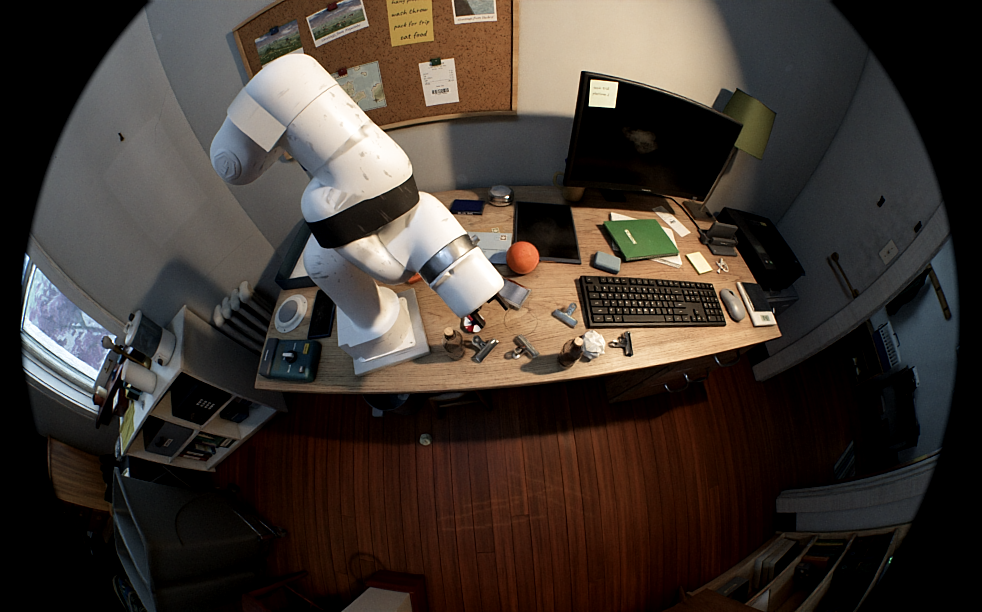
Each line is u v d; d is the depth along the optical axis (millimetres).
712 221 750
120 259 284
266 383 500
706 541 747
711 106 472
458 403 1049
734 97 360
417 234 270
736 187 747
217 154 126
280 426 1124
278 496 925
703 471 952
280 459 1032
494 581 789
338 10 242
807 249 694
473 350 538
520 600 730
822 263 604
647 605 621
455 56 429
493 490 1013
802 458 805
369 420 1169
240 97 94
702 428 1067
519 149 710
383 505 967
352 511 940
